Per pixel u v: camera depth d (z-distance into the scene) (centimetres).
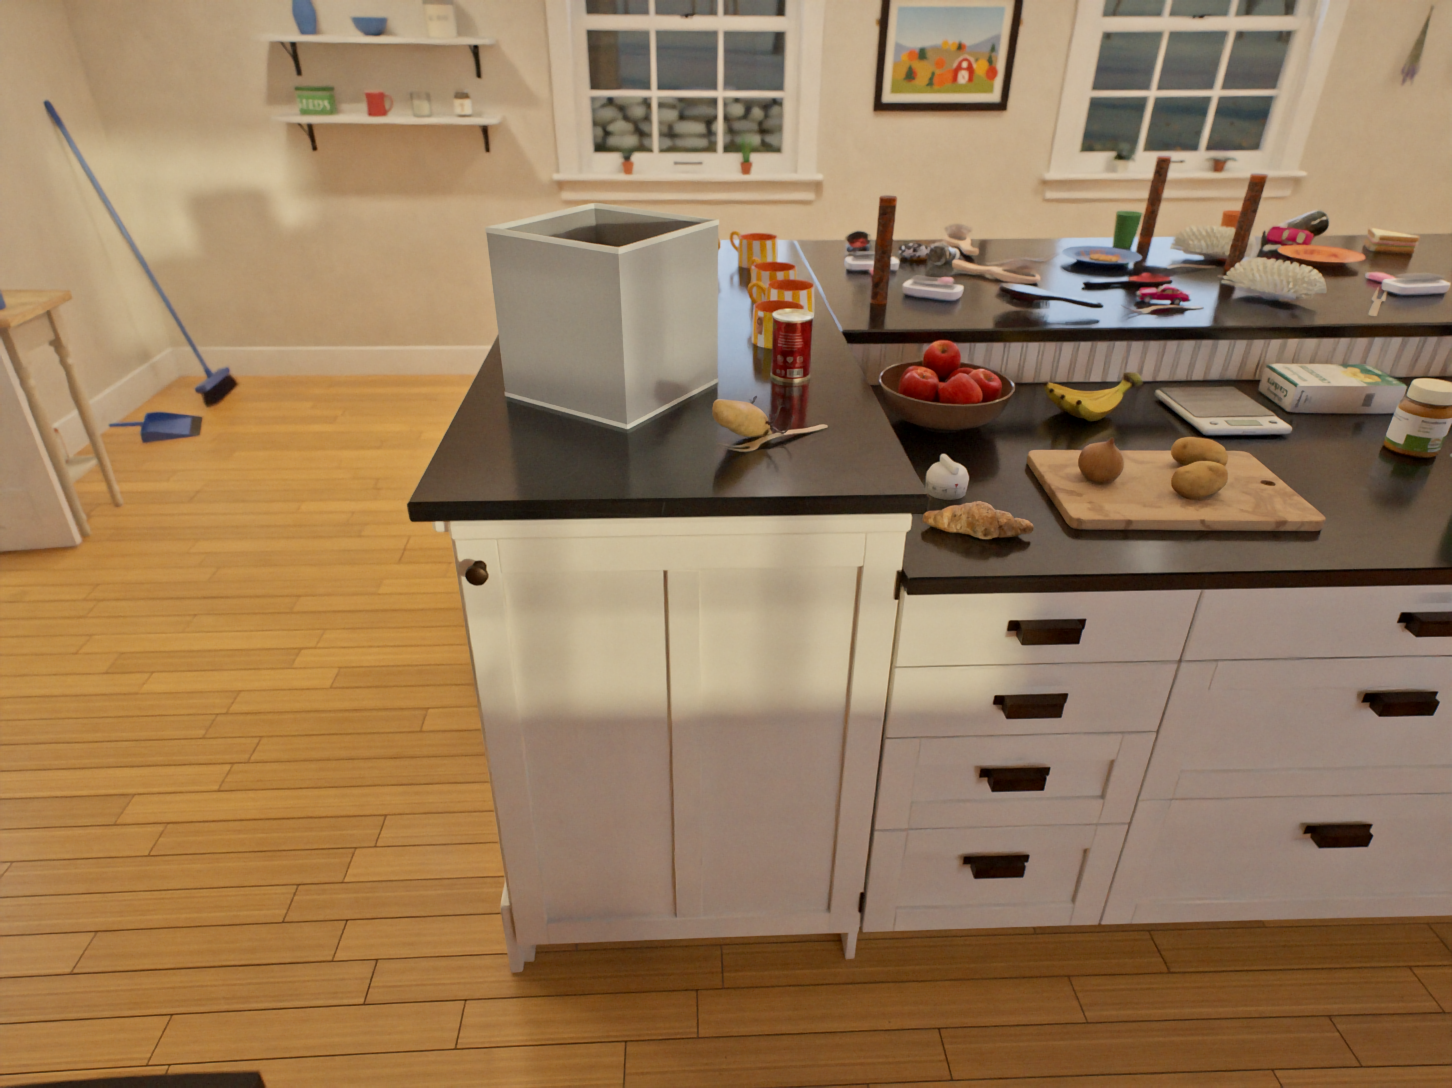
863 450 142.7
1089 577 136.8
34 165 373.6
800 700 150.1
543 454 140.5
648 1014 174.6
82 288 400.7
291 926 190.9
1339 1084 165.1
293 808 218.8
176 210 435.4
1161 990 180.0
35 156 374.3
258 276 451.7
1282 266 218.8
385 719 246.1
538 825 161.0
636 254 139.1
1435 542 145.7
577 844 163.8
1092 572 137.1
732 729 152.4
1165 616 143.8
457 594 298.9
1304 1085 164.8
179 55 404.8
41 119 378.5
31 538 317.4
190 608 290.9
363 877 201.6
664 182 437.6
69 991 178.6
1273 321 203.4
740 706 150.1
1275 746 160.1
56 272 384.5
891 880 170.8
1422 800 166.7
